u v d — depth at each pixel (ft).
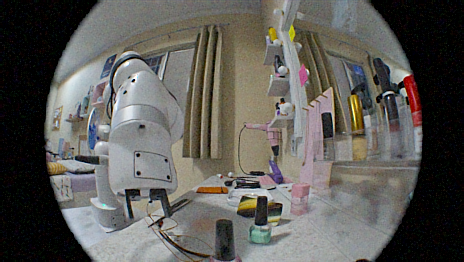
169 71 4.925
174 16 4.831
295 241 0.490
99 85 4.275
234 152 4.104
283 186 1.588
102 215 0.851
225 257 0.287
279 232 0.607
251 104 4.263
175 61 4.982
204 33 4.189
